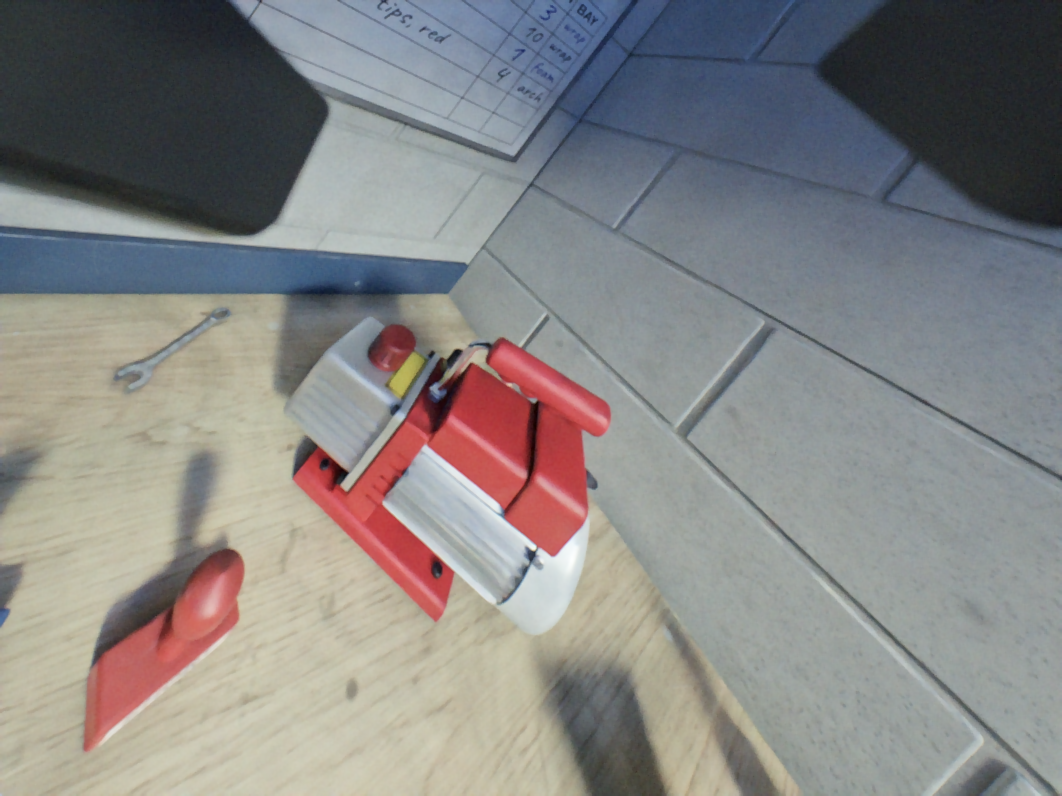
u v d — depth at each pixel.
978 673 0.223
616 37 0.638
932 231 0.321
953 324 0.290
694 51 0.581
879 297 0.324
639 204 0.526
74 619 0.186
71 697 0.166
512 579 0.229
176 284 0.411
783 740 0.257
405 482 0.259
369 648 0.217
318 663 0.204
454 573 0.260
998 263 0.289
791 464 0.313
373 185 0.514
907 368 0.295
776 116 0.453
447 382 0.299
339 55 0.405
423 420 0.276
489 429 0.270
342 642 0.215
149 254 0.383
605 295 0.494
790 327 0.356
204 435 0.290
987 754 0.213
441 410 0.293
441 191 0.586
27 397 0.267
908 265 0.321
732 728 0.250
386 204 0.541
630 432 0.402
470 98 0.523
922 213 0.332
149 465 0.258
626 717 0.234
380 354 0.311
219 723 0.175
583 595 0.291
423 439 0.263
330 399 0.297
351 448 0.285
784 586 0.286
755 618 0.289
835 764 0.240
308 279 0.502
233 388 0.337
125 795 0.151
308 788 0.168
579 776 0.203
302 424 0.298
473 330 0.623
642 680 0.255
